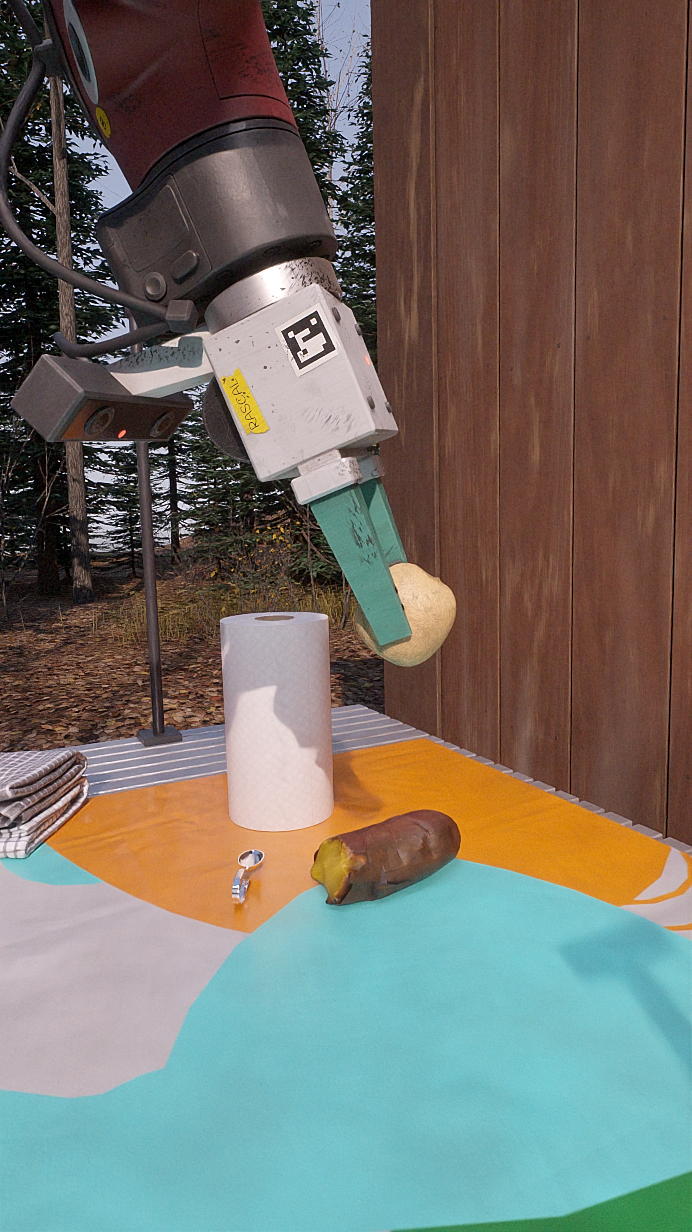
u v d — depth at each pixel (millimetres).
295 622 838
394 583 367
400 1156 411
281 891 710
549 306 1161
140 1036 514
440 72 1355
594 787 1158
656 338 993
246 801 853
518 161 1196
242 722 842
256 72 330
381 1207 381
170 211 337
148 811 918
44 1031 522
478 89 1267
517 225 1210
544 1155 410
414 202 1438
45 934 646
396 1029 514
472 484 1368
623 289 1034
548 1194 386
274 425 349
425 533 1495
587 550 1132
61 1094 463
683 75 928
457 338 1373
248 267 347
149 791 987
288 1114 443
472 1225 370
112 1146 423
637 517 1044
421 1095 455
